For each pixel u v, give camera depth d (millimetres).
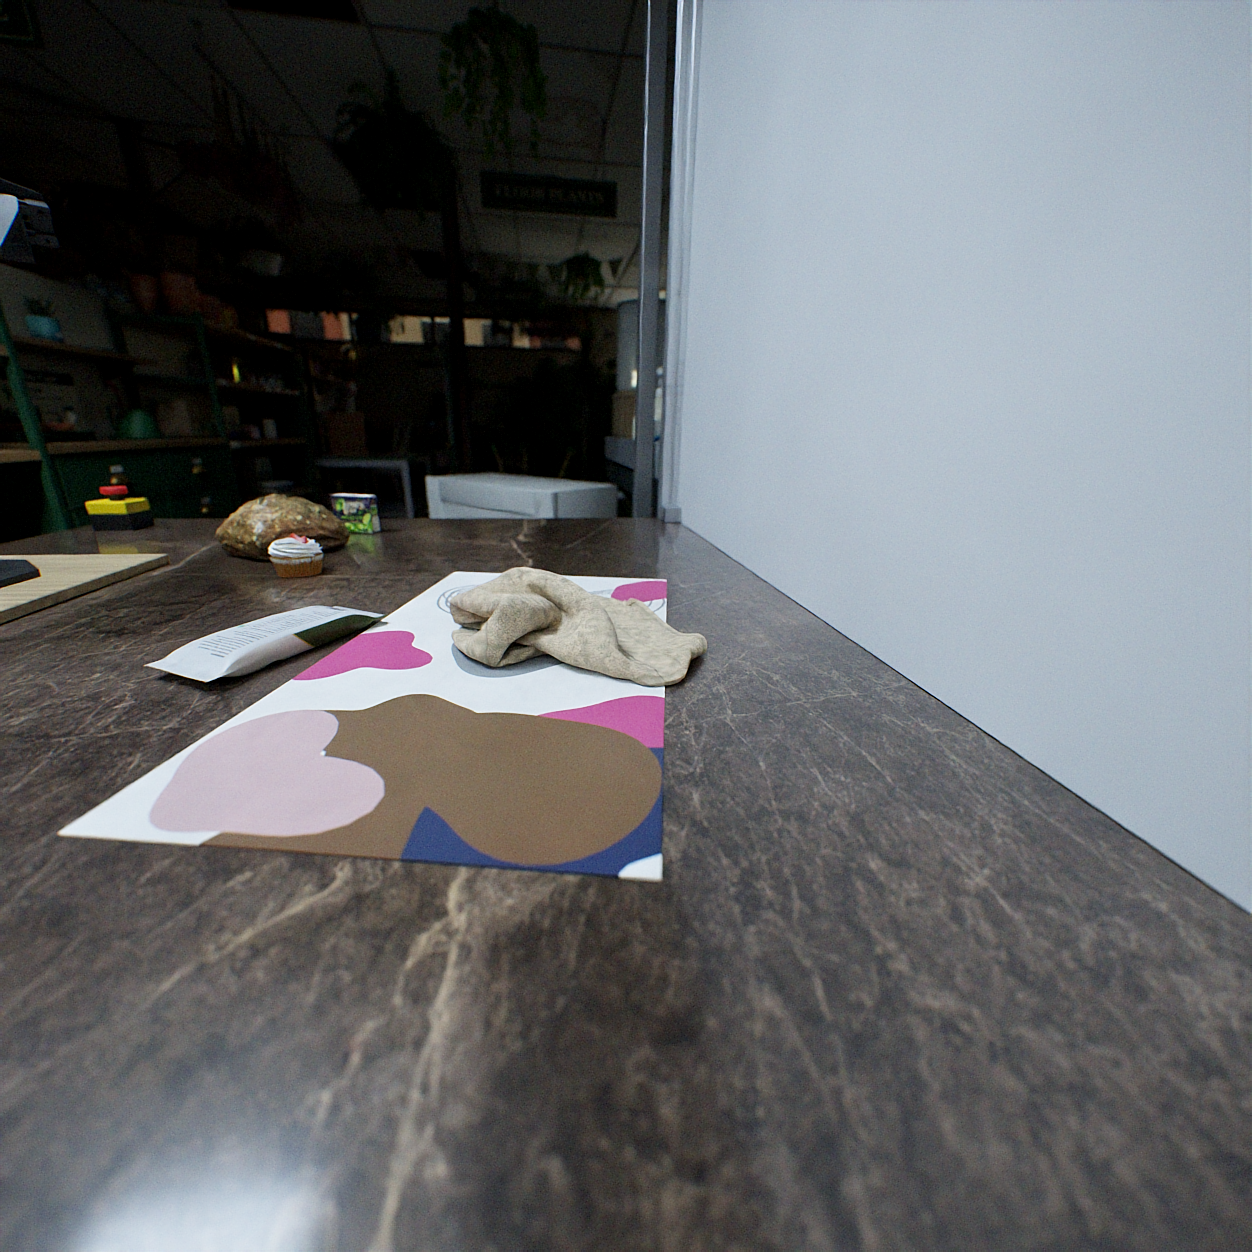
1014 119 363
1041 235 346
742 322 861
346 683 456
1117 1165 164
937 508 445
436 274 6877
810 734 395
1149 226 285
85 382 2676
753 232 806
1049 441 345
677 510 1281
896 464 495
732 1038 196
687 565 884
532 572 546
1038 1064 190
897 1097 180
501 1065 186
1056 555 342
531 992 211
